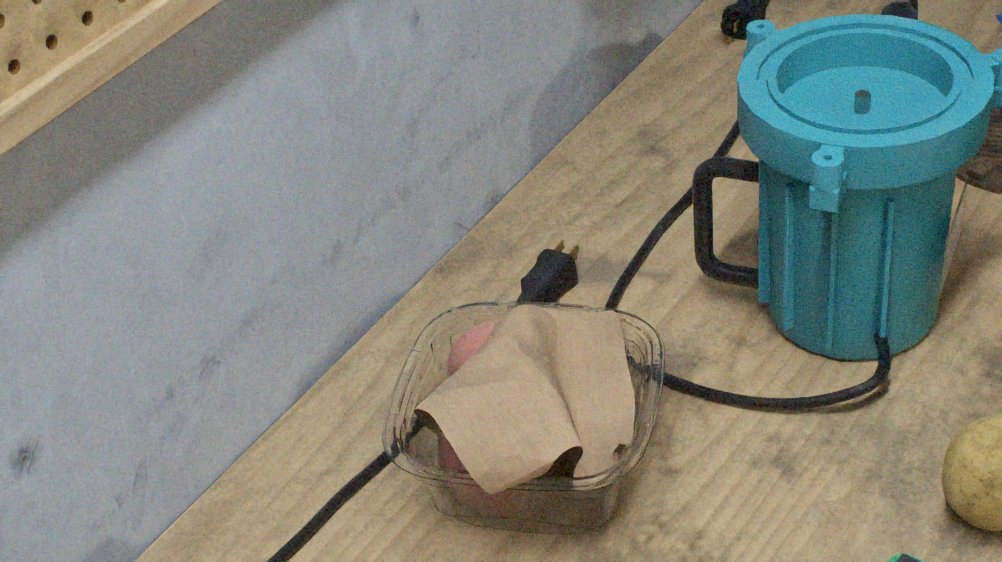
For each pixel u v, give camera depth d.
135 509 0.977
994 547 0.920
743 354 1.072
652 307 1.121
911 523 0.941
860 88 1.012
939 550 0.922
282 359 1.062
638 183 1.240
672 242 1.177
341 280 1.095
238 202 0.976
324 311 1.088
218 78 0.928
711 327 1.098
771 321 1.096
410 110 1.106
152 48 0.830
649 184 1.238
